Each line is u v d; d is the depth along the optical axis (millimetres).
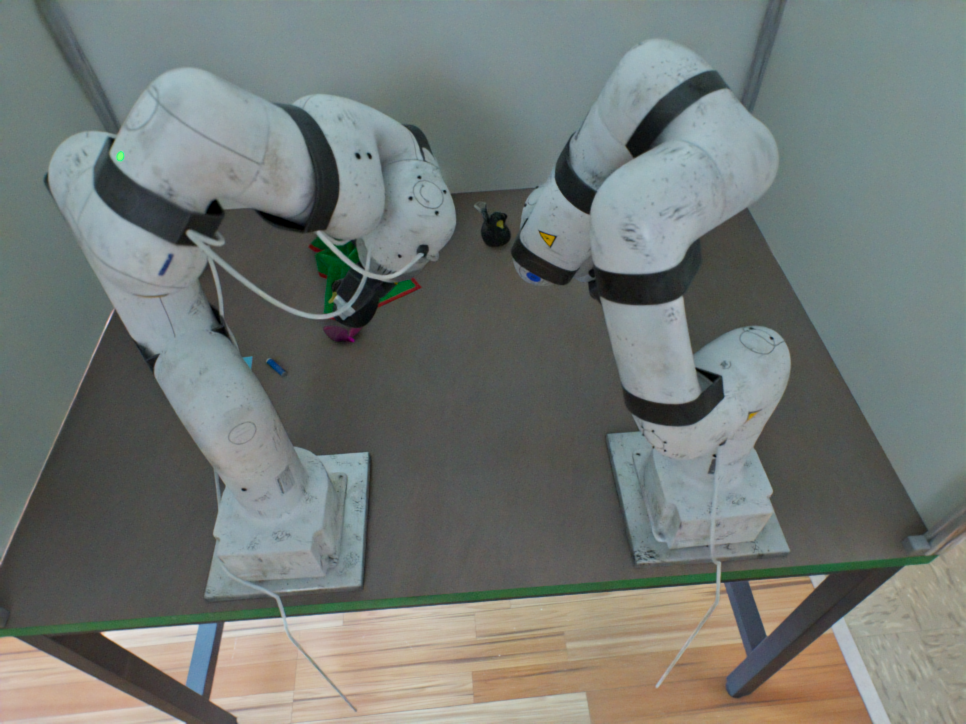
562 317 1027
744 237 1141
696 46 1068
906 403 793
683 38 1057
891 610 1458
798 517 788
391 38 1026
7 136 854
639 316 490
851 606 914
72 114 1002
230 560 697
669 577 749
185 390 580
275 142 446
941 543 724
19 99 883
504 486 831
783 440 861
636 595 1501
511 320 1027
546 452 863
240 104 426
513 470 846
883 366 832
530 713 1348
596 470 842
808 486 815
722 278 1073
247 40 1013
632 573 750
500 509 810
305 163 468
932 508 760
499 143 1183
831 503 799
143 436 904
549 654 1423
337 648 1448
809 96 959
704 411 530
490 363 970
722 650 1415
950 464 726
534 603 1498
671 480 727
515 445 872
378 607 762
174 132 401
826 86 913
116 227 416
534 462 853
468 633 1459
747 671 1240
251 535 701
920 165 738
